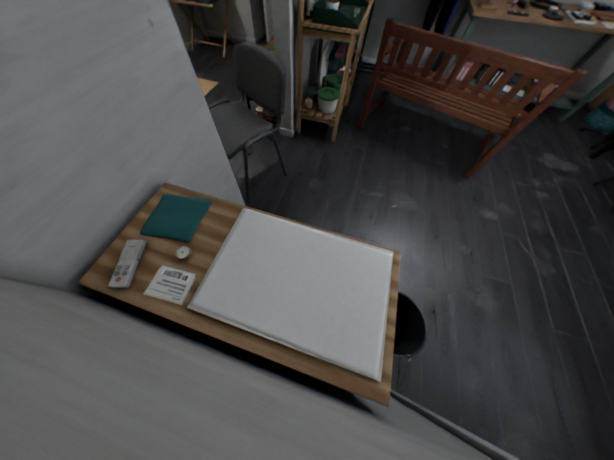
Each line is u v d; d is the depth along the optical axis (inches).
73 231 19.62
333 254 22.06
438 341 45.92
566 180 71.81
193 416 6.81
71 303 15.84
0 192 14.70
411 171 72.27
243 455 5.81
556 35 84.62
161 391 7.65
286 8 48.83
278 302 19.48
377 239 58.44
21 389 5.17
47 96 15.57
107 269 21.01
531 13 70.24
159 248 22.29
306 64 72.32
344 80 59.85
